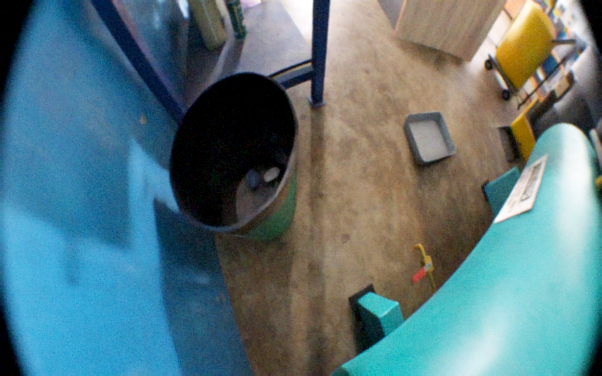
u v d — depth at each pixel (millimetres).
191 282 410
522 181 265
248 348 555
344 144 732
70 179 114
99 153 185
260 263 628
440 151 723
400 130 750
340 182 694
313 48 552
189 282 401
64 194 100
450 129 760
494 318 116
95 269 141
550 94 377
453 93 827
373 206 670
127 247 226
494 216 629
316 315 584
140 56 268
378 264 620
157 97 383
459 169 706
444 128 718
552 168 159
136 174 295
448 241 629
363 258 627
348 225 655
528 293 93
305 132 746
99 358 95
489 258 196
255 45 642
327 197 681
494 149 742
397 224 652
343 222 658
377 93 800
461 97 825
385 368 175
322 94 735
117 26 175
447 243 627
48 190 68
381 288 600
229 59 627
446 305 200
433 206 666
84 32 105
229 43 656
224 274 618
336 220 660
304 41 639
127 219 242
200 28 542
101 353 102
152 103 398
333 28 929
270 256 633
